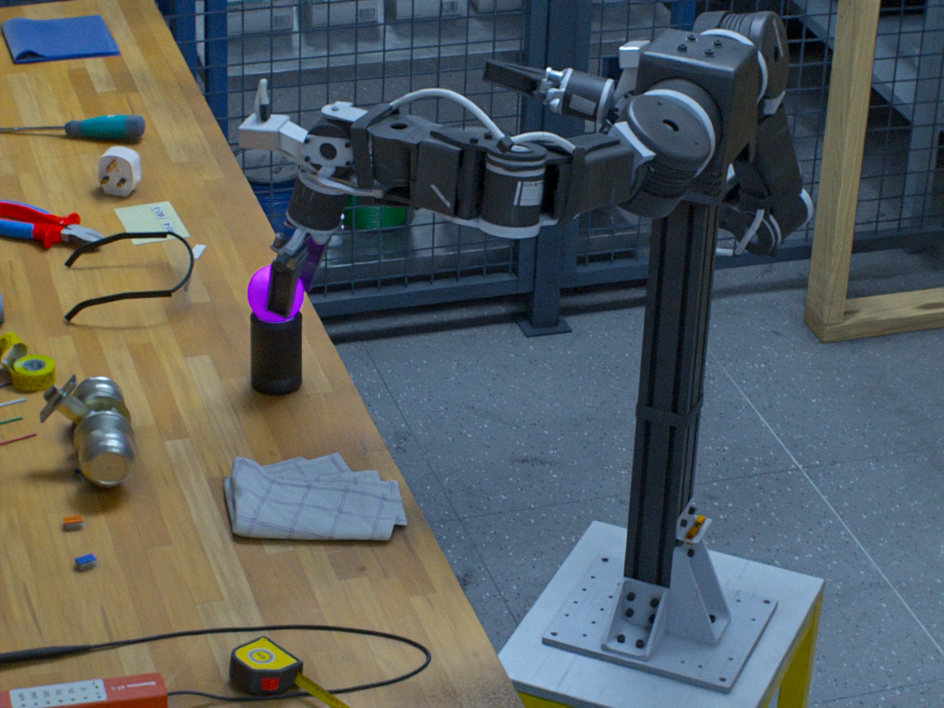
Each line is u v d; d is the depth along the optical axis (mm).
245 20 4391
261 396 2640
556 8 4295
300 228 2528
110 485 2446
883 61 5054
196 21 4450
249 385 2659
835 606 3887
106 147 3164
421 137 2426
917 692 3697
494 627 3809
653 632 2947
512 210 2378
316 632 2278
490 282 4548
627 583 2978
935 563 4000
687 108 2576
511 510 4094
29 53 3413
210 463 2522
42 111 3256
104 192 3051
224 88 4249
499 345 4570
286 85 4240
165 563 2364
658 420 2856
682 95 2582
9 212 2980
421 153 2412
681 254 2744
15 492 2460
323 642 2265
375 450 2555
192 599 2315
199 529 2417
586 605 3044
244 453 2541
